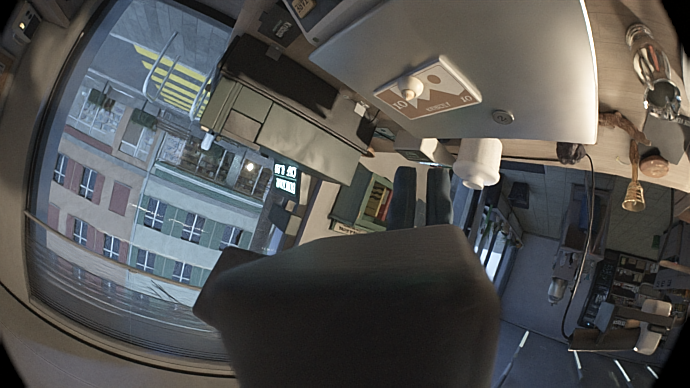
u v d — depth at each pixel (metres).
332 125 0.530
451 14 0.129
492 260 3.861
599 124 0.180
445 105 0.248
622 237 1.849
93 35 0.579
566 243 1.855
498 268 4.318
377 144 0.821
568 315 3.200
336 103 0.528
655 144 0.096
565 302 3.431
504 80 0.166
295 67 0.458
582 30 0.066
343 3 0.185
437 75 0.203
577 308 3.063
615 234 1.973
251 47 0.397
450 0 0.117
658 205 0.663
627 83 0.097
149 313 0.864
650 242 1.131
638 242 1.486
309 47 0.394
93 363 0.466
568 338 0.158
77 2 0.289
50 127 0.487
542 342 3.076
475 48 0.150
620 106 0.133
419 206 1.673
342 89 0.389
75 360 0.359
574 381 1.232
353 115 0.559
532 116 0.186
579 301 3.096
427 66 0.199
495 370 1.994
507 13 0.100
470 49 0.155
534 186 2.453
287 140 0.481
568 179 1.781
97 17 0.486
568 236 1.857
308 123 0.502
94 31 0.535
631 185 0.141
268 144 0.459
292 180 0.702
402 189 0.134
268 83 0.432
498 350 2.671
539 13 0.082
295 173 0.684
